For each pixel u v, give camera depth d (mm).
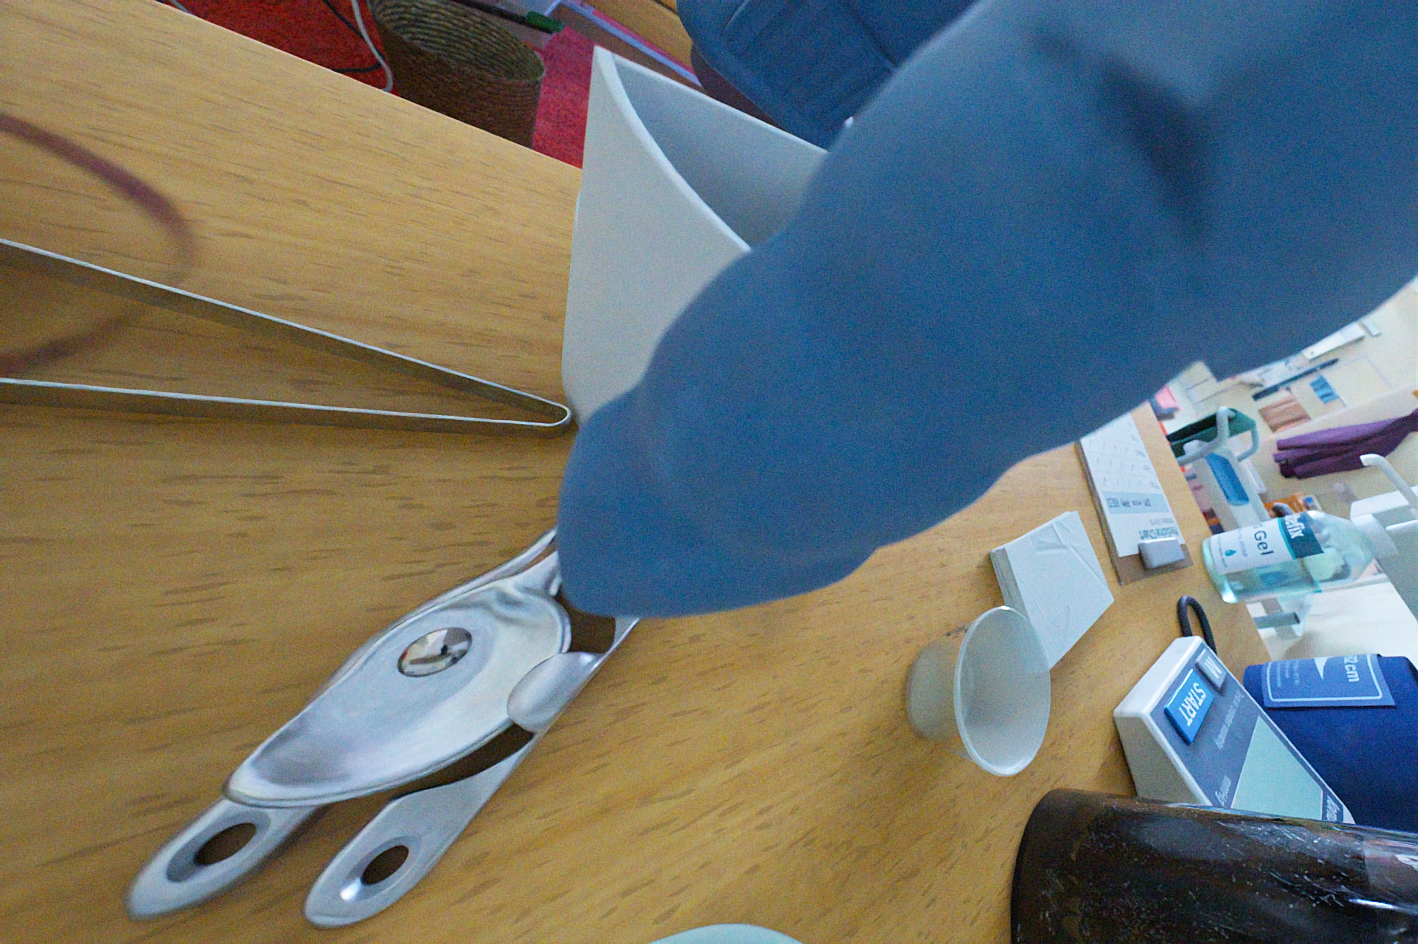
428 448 98
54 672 62
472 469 101
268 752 64
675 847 94
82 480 70
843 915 108
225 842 64
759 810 107
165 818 62
